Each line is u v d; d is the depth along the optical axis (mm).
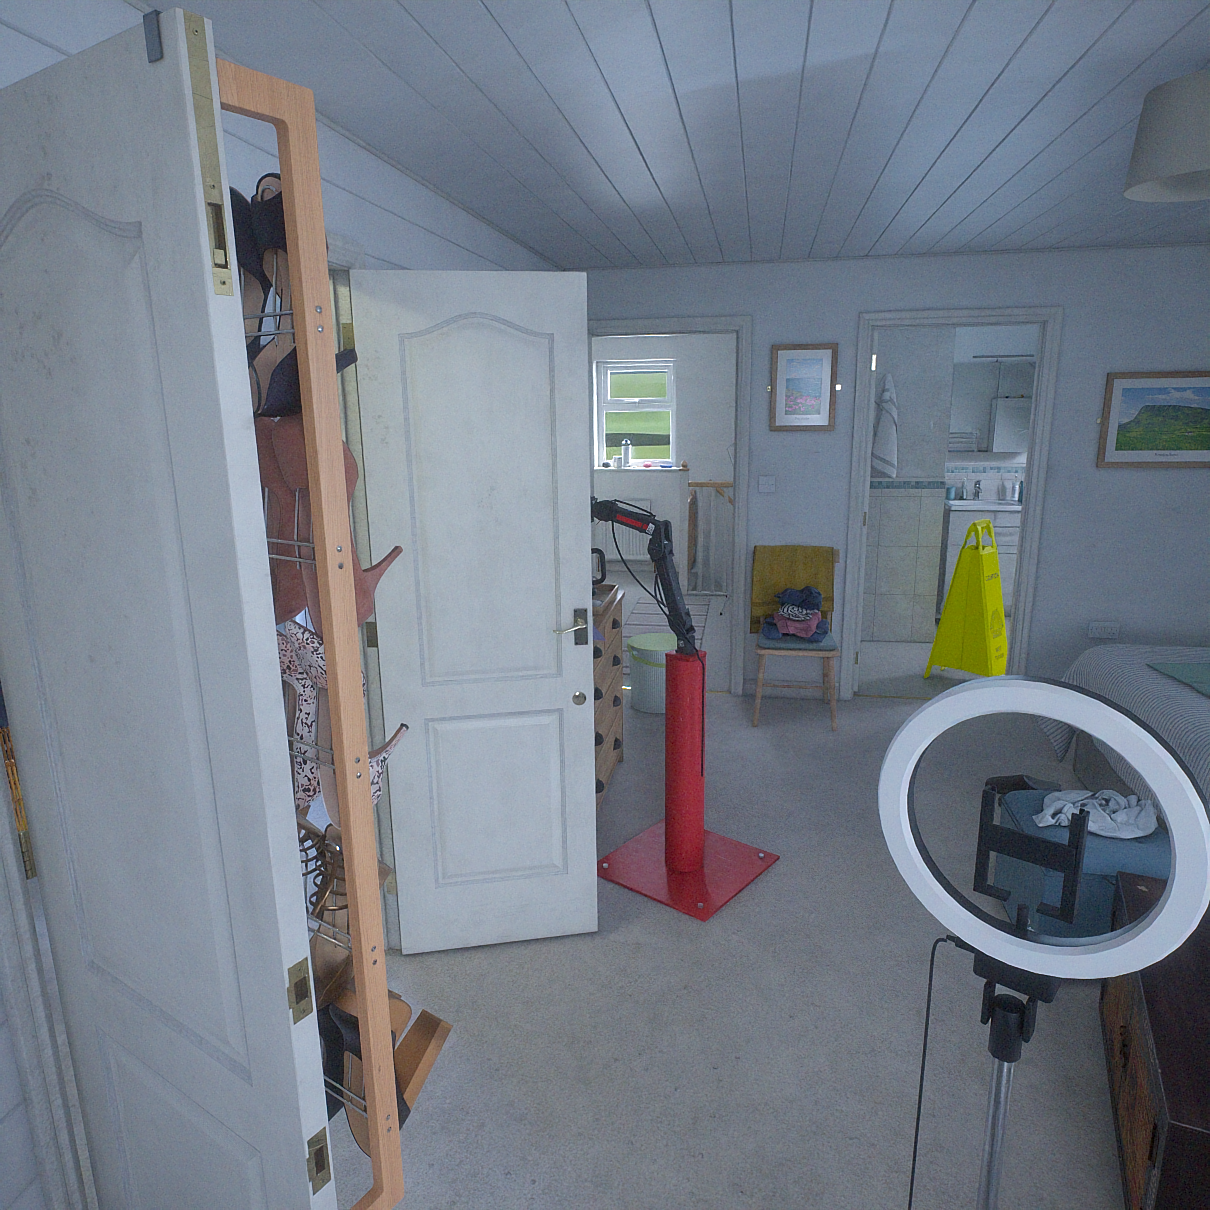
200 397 814
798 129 2226
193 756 963
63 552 1039
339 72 1794
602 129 2202
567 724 2574
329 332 898
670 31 1616
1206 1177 1510
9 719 1233
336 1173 1918
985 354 6529
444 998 2473
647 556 8330
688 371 7958
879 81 1891
